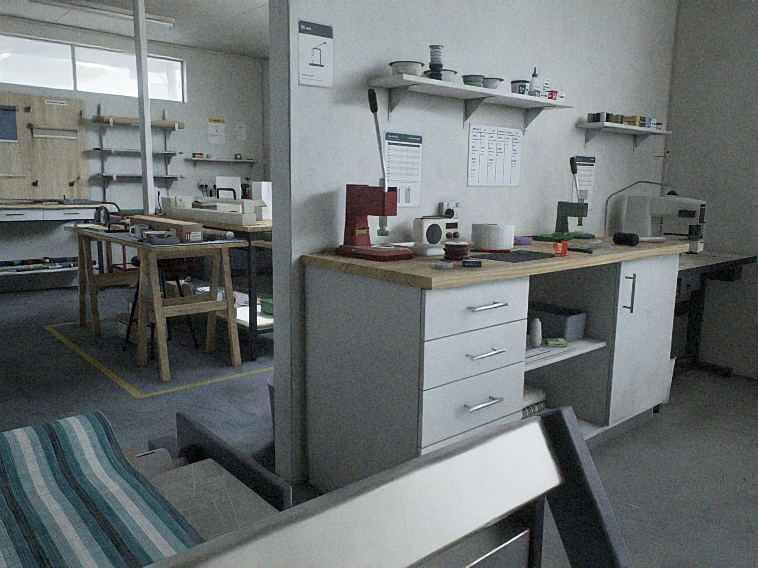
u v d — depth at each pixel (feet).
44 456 1.874
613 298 8.460
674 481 7.994
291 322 7.415
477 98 8.727
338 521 0.649
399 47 7.984
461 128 8.964
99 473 1.856
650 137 12.787
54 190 20.854
